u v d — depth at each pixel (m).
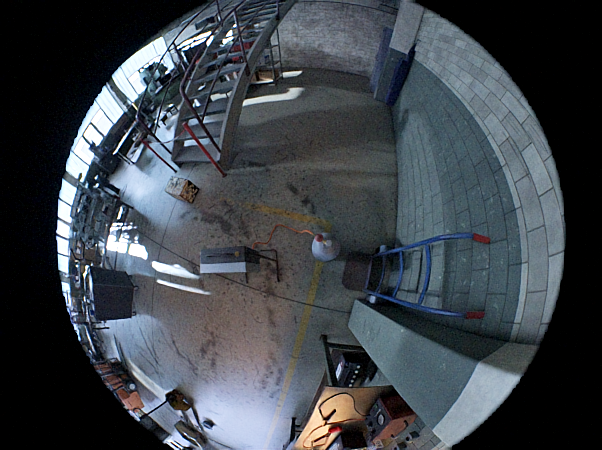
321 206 1.642
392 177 1.757
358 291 1.441
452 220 0.742
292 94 2.218
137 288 1.307
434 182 0.980
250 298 1.411
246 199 1.657
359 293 1.436
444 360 0.257
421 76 0.886
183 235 1.550
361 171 1.761
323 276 1.475
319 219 1.608
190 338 1.248
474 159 0.510
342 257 1.519
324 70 2.652
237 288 1.430
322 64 2.532
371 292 1.209
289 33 1.512
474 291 0.448
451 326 0.514
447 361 0.242
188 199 1.560
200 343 1.245
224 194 1.675
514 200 0.244
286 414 1.027
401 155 1.688
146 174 1.835
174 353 1.150
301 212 1.624
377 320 0.843
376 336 0.772
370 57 1.943
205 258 0.751
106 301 0.583
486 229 0.444
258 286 1.442
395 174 1.771
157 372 0.957
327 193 1.680
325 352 0.984
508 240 0.286
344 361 0.991
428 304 0.786
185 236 1.547
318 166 1.766
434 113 0.867
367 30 1.098
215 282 1.436
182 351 1.180
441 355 0.282
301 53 2.214
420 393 0.249
